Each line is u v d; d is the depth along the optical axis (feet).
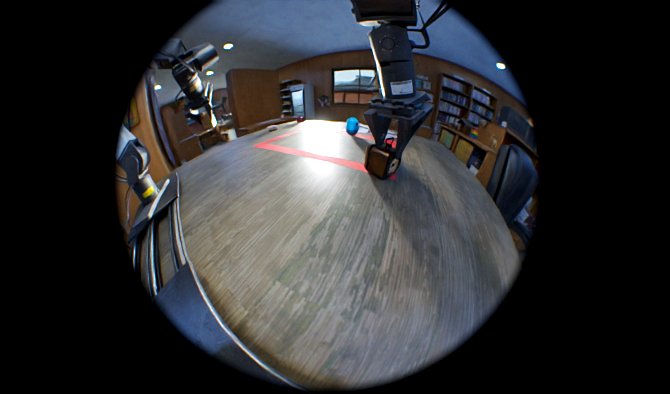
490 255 0.188
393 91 0.433
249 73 5.150
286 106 13.809
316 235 0.436
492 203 0.437
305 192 0.647
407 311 0.183
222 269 0.274
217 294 0.192
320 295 0.260
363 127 2.118
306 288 0.276
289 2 1.525
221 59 4.652
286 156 1.055
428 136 7.687
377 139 0.694
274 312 0.202
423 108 0.427
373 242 0.403
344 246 0.397
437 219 0.450
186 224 0.384
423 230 0.416
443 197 0.573
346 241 0.414
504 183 0.596
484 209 0.420
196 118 0.694
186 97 0.486
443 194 0.595
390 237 0.413
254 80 5.707
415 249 0.354
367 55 7.149
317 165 0.900
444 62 4.191
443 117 6.393
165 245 0.230
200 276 0.216
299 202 0.584
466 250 0.276
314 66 9.739
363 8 0.165
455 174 0.806
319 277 0.307
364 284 0.282
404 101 0.412
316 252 0.379
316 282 0.293
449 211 0.477
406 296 0.224
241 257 0.332
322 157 1.018
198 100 0.559
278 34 4.160
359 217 0.505
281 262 0.341
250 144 1.476
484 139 1.980
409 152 1.180
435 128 7.219
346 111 11.249
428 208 0.516
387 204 0.562
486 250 0.220
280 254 0.365
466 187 0.637
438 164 0.963
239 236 0.403
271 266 0.325
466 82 3.641
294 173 0.809
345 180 0.737
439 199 0.562
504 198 0.607
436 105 6.507
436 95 6.307
